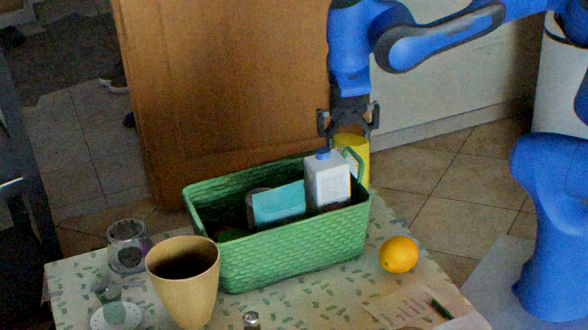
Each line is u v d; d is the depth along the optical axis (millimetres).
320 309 1732
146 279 1901
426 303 1693
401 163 3488
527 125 3555
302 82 3155
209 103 3189
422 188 3329
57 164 3941
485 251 2978
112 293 1882
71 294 1903
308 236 1749
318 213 1768
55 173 3880
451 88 3494
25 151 2453
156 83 3118
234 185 1912
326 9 2985
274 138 3297
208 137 3279
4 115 2368
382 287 1753
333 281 1793
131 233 1977
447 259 2977
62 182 3808
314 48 3074
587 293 1774
